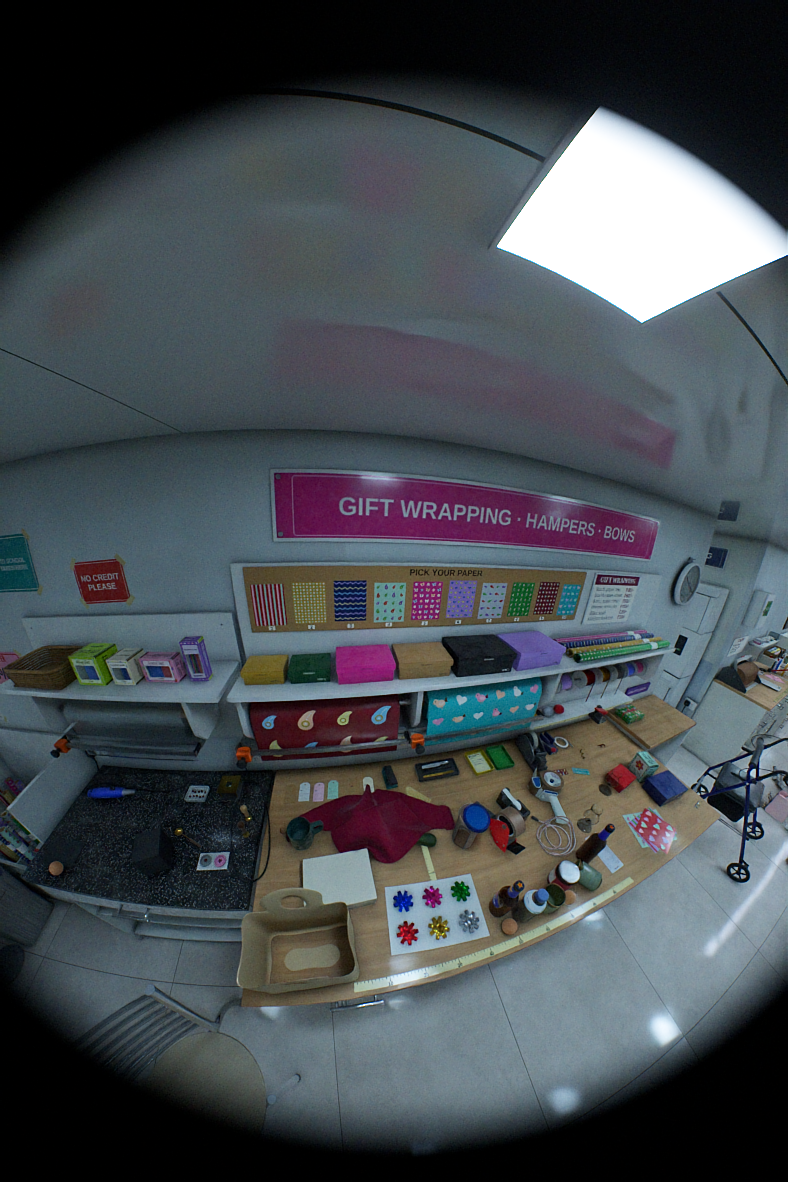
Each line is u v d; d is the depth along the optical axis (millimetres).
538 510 852
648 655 981
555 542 911
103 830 639
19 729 728
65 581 618
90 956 559
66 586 624
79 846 554
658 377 243
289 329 248
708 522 1080
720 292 99
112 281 120
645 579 1076
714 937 648
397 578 826
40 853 475
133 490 592
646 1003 513
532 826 845
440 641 951
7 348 130
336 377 377
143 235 92
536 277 155
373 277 176
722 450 370
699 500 832
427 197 97
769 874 793
